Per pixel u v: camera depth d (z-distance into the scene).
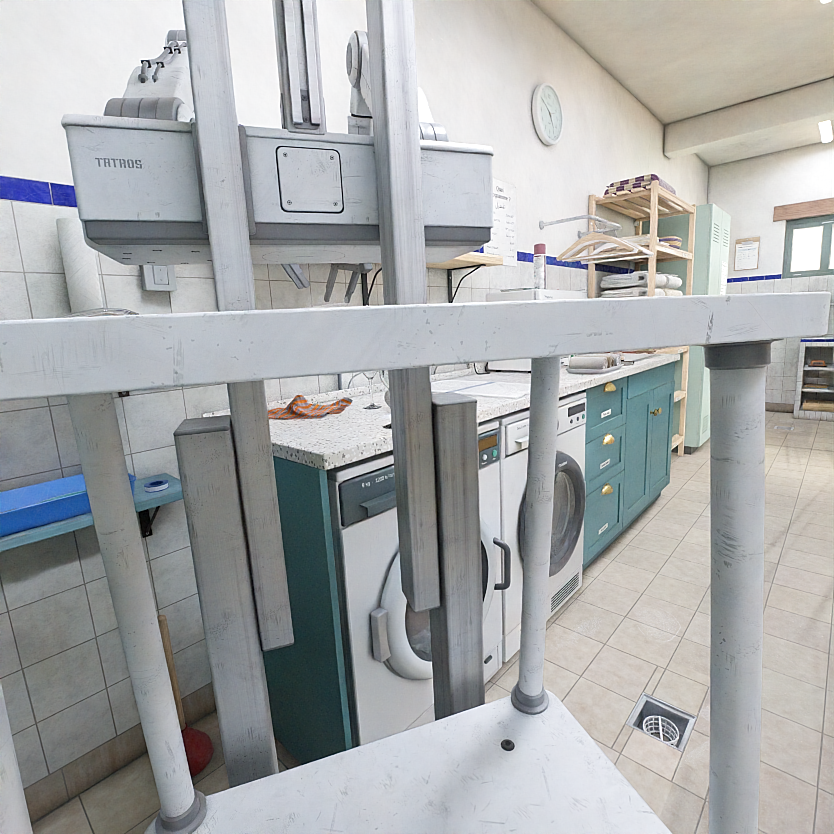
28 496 1.035
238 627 0.545
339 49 1.557
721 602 0.327
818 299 0.262
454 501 0.614
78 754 1.171
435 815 0.498
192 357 0.161
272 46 1.386
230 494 0.519
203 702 1.407
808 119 3.402
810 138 4.456
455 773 0.544
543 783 0.526
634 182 2.953
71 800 1.165
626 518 2.362
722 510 0.319
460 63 2.010
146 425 1.227
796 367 5.003
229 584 0.534
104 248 0.571
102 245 0.565
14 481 1.035
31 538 0.909
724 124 3.722
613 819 0.483
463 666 0.661
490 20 2.136
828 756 1.178
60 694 1.133
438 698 0.720
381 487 1.053
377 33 0.522
